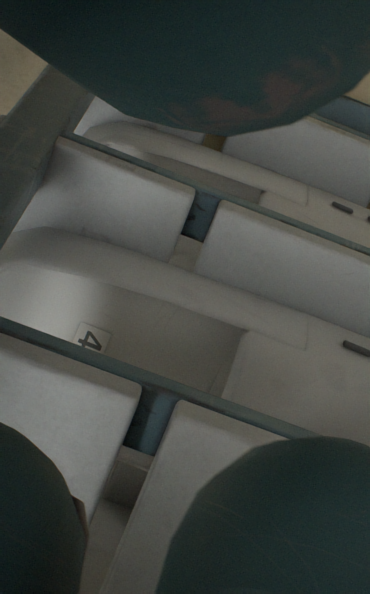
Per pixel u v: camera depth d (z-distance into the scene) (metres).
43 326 0.655
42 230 0.662
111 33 0.089
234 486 0.124
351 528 0.119
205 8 0.088
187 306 0.639
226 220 0.672
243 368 0.623
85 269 0.631
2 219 0.552
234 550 0.119
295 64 0.098
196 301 0.642
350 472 0.123
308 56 0.098
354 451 0.126
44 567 0.135
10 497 0.135
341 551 0.118
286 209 0.839
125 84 0.097
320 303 0.686
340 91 0.106
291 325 0.656
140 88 0.097
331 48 0.099
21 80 0.972
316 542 0.118
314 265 0.679
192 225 0.688
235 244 0.676
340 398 0.640
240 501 0.122
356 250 0.692
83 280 0.644
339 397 0.640
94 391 0.464
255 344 0.633
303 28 0.095
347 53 0.100
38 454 0.141
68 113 0.700
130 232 0.675
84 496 0.478
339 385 0.643
